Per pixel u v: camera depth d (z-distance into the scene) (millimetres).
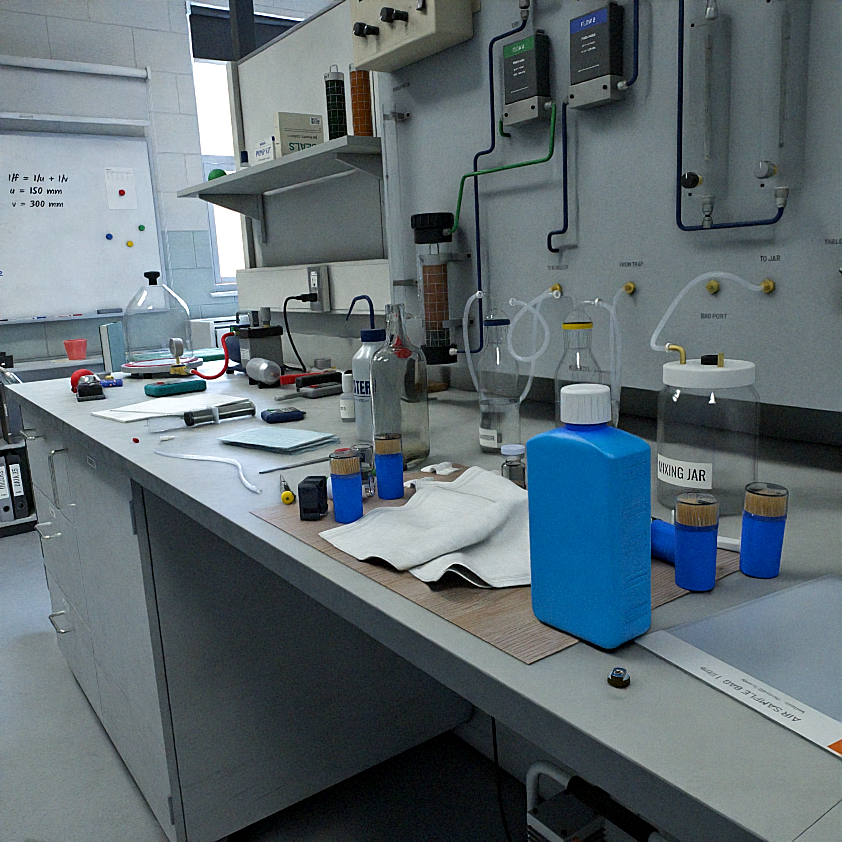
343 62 1887
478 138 1235
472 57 1218
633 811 1479
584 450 507
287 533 802
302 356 2257
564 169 1076
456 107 1267
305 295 1995
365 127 1656
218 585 1433
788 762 404
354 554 723
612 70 980
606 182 1044
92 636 1837
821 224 823
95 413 1583
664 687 480
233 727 1489
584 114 1056
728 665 498
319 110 2013
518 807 1693
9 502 3707
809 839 350
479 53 1203
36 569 3278
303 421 1404
